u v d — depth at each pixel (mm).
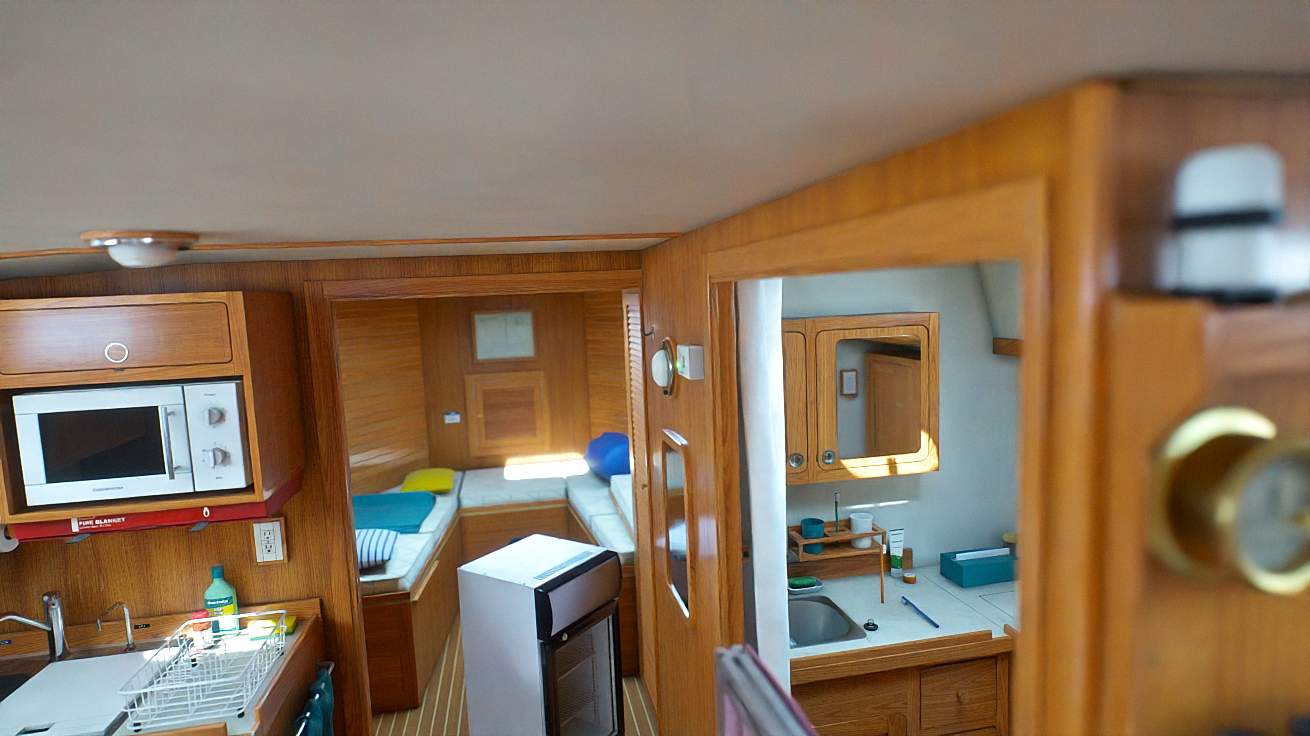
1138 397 488
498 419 5167
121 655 1922
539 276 2168
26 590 1983
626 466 4422
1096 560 526
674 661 2100
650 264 2084
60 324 1602
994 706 2005
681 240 1696
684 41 391
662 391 2027
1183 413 460
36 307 1590
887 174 770
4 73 396
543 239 1586
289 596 2122
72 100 450
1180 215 478
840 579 2402
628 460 4426
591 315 5174
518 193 928
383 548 3277
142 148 588
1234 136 519
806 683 1883
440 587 3806
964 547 2514
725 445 1500
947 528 2493
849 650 1878
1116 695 523
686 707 1973
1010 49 428
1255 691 561
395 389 4791
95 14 324
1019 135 570
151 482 1688
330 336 2072
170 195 828
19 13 319
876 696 1928
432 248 1810
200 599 2074
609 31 371
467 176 785
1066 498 536
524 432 5211
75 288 1937
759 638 1568
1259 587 485
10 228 1065
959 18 374
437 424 5095
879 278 2353
